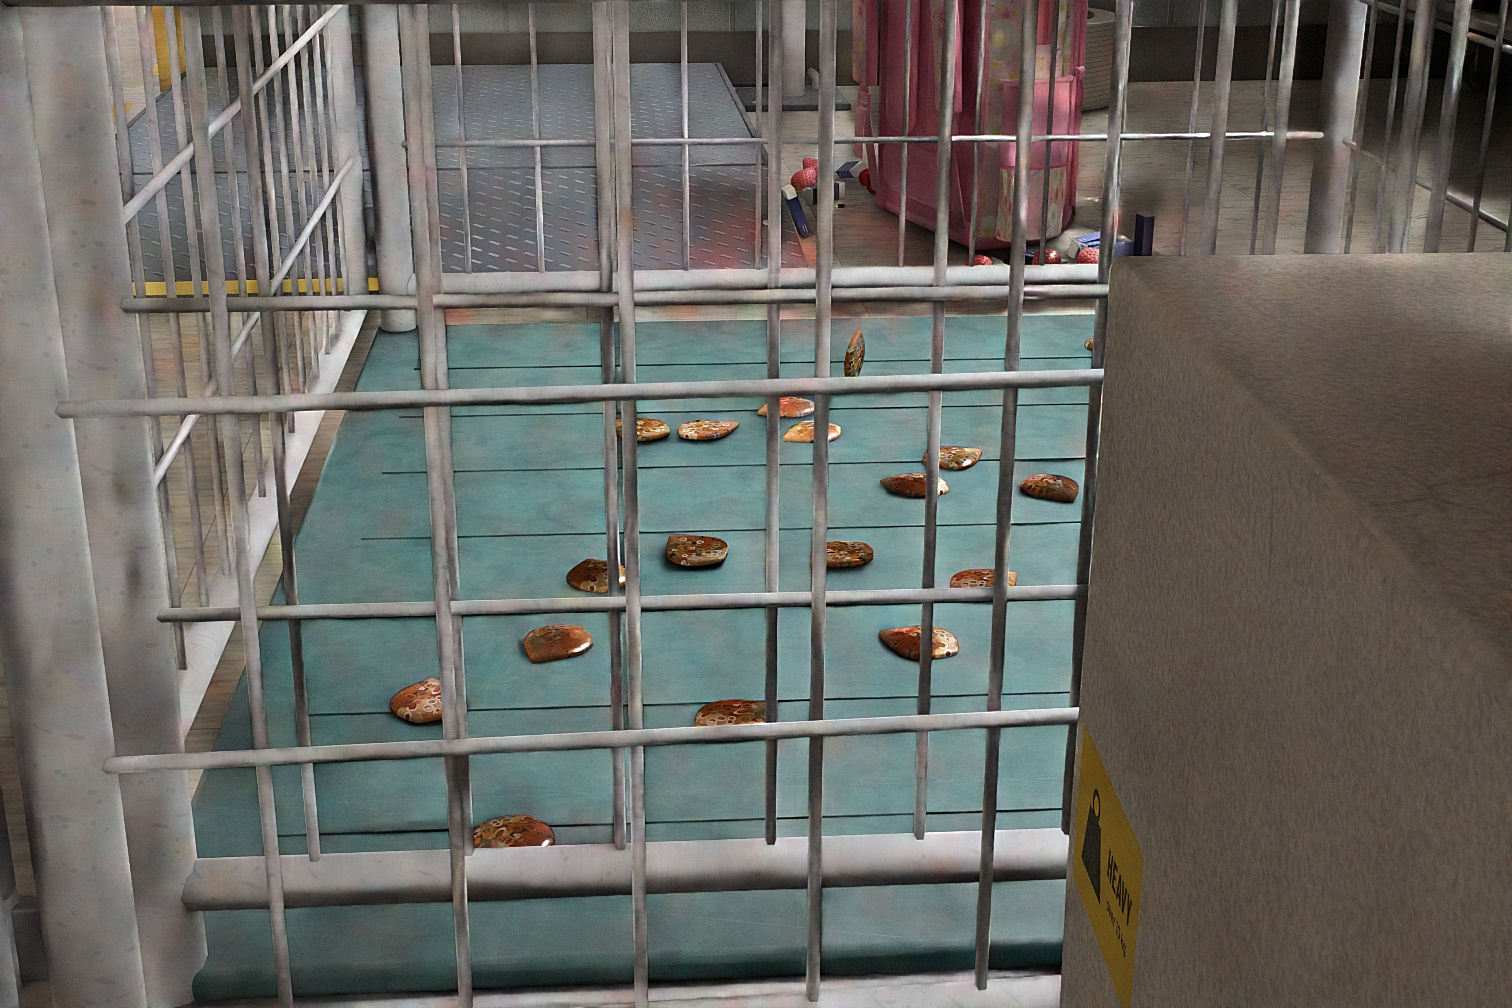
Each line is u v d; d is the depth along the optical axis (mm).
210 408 499
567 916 701
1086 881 492
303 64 1172
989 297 605
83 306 579
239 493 513
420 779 793
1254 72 3639
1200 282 435
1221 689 375
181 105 833
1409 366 376
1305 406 353
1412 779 283
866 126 2549
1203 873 387
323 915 701
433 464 516
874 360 1331
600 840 750
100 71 564
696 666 891
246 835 752
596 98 580
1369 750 299
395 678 878
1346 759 309
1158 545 420
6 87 465
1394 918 290
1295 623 332
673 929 694
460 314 2137
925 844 676
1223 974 374
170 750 639
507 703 853
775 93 582
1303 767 329
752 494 1095
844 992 595
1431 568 284
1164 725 416
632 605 537
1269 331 399
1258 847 353
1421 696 279
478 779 793
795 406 1222
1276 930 343
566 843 747
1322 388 363
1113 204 602
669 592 965
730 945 684
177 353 819
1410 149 517
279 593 966
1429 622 276
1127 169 2880
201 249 2321
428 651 905
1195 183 2790
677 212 2468
